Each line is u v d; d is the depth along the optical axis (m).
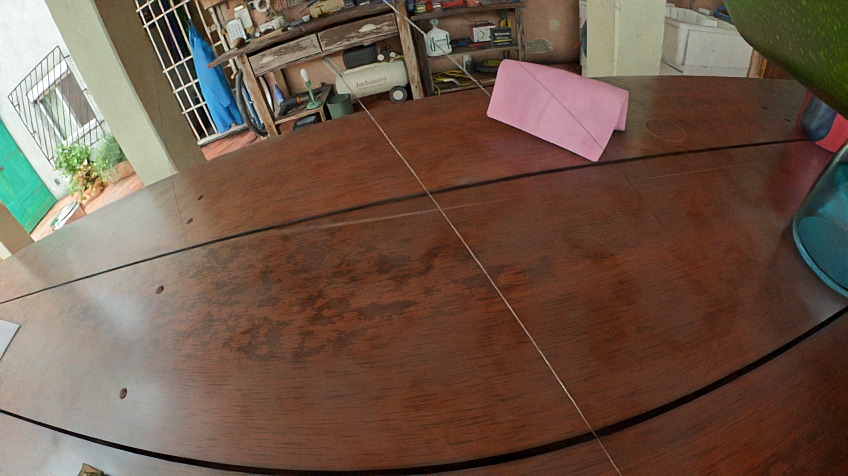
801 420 0.095
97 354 0.220
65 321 0.262
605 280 0.193
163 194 0.411
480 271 0.218
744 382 0.123
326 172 0.337
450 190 0.284
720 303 0.159
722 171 0.238
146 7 2.175
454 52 2.164
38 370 0.214
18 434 0.157
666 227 0.210
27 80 2.328
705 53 1.177
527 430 0.145
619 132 0.302
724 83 0.369
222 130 2.566
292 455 0.152
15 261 0.461
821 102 0.099
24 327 0.273
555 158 0.286
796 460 0.084
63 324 0.259
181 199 0.381
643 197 0.235
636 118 0.317
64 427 0.166
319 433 0.160
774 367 0.120
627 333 0.166
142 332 0.231
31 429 0.162
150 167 0.927
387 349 0.191
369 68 2.273
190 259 0.286
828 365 0.104
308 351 0.198
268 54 1.874
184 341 0.217
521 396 0.158
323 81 2.601
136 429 0.166
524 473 0.130
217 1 1.799
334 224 0.277
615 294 0.185
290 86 2.589
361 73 2.273
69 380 0.201
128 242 0.343
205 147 2.779
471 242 0.236
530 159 0.291
